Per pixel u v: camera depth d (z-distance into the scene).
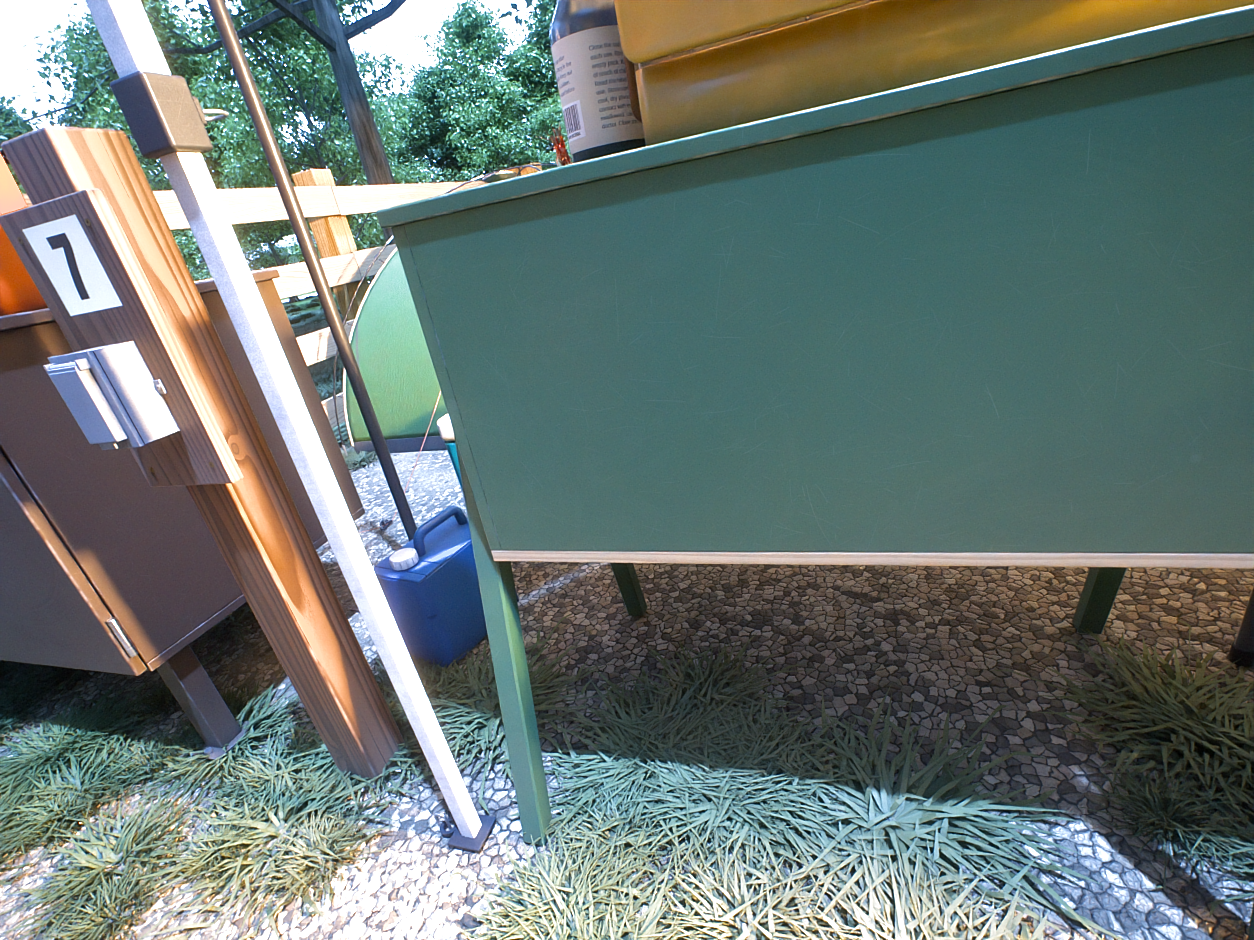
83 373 0.700
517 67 48.624
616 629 1.404
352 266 3.282
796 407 0.604
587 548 0.763
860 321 0.550
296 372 1.429
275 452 1.370
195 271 45.335
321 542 1.487
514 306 0.642
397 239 0.646
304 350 2.973
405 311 2.777
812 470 0.629
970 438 0.568
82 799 1.206
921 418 0.573
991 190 0.477
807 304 0.557
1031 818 0.838
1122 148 0.444
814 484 0.635
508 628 0.854
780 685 1.156
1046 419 0.541
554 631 1.439
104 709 1.473
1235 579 1.188
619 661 1.301
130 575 1.082
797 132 0.494
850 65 0.518
